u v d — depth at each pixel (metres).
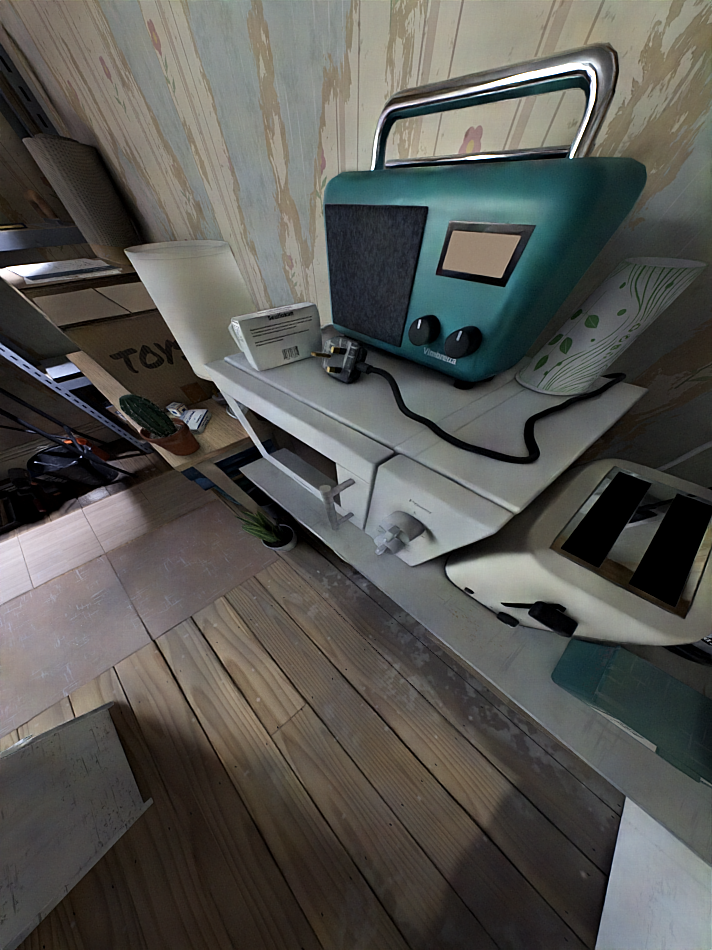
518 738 0.726
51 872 0.471
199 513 1.244
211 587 1.013
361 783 0.677
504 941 0.533
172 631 0.917
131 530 1.189
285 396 0.262
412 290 0.215
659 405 0.302
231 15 0.298
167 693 0.805
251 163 0.413
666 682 0.245
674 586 0.198
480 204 0.151
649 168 0.202
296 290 0.556
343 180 0.201
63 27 0.458
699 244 0.211
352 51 0.258
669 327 0.254
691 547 0.218
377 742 0.726
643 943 0.486
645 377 0.292
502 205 0.144
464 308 0.195
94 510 1.267
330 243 0.240
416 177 0.168
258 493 1.133
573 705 0.283
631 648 0.316
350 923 0.549
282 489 0.492
